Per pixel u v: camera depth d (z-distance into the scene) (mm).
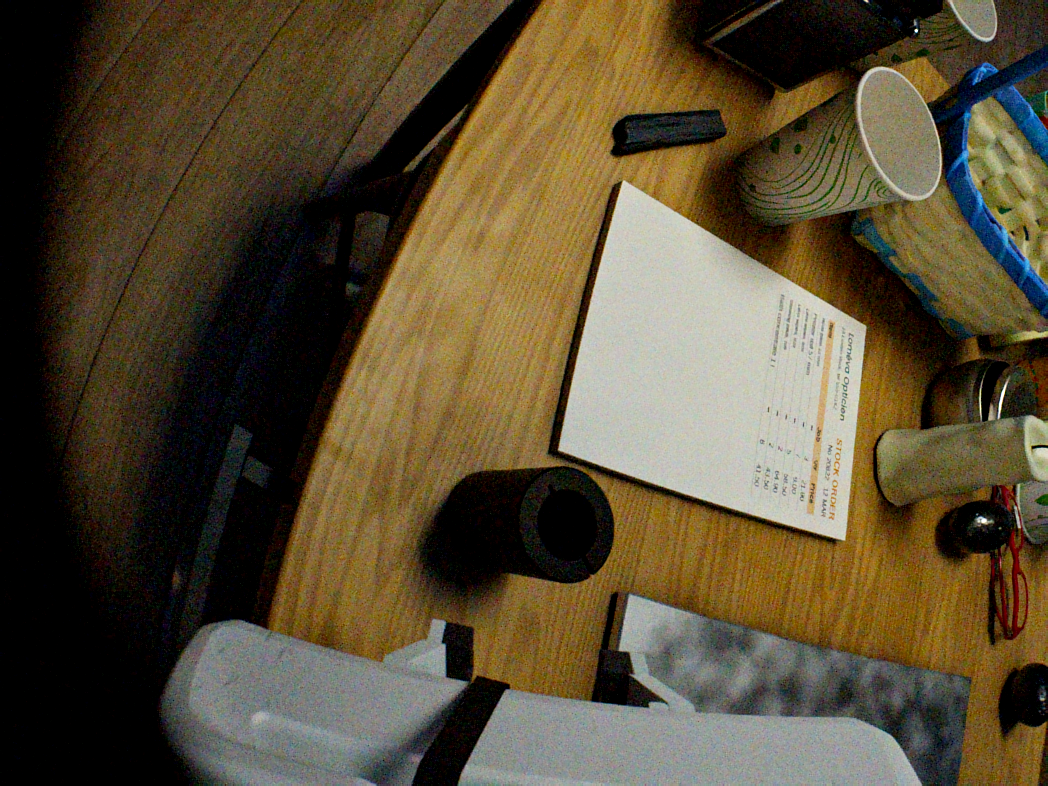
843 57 495
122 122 596
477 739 132
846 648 481
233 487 254
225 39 740
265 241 785
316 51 871
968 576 608
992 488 663
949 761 517
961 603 593
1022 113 609
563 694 317
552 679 315
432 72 1042
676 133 445
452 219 329
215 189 724
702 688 370
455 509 290
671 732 176
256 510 705
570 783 142
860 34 472
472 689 159
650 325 407
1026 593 637
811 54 491
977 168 640
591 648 338
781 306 492
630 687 212
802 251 531
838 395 518
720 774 163
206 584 228
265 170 793
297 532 235
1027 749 626
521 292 355
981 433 513
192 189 693
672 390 410
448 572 289
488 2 1142
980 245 515
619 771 152
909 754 484
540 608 322
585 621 340
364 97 938
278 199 808
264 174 791
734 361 451
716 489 419
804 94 567
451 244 327
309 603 230
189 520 617
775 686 410
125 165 601
